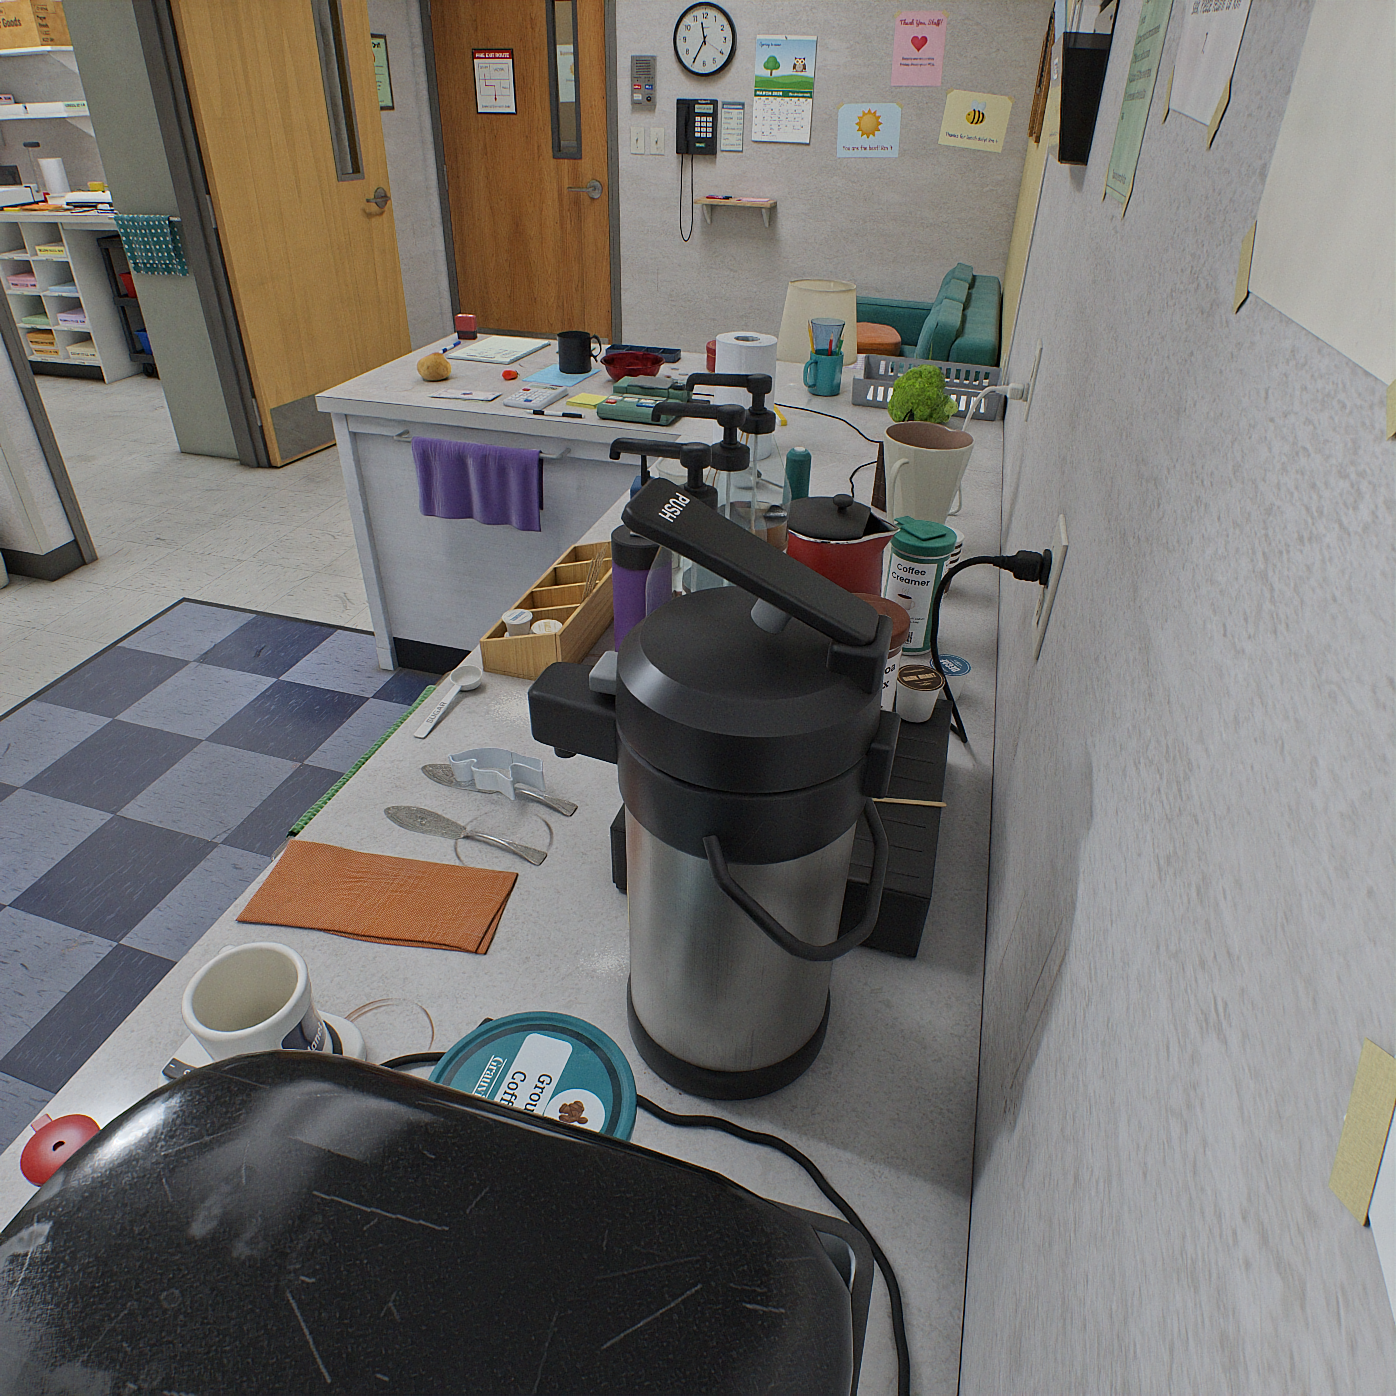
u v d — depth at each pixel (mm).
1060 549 760
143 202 3432
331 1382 228
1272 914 245
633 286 4624
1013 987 627
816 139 4027
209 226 3352
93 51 3147
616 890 852
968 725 1083
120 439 4212
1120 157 810
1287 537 282
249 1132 285
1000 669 1147
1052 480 946
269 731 2341
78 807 2077
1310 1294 185
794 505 1059
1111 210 824
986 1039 699
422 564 2383
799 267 4352
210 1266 250
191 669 2575
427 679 2559
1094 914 443
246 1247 255
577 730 582
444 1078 537
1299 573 268
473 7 4087
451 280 4858
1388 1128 169
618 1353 236
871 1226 601
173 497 3625
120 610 2851
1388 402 224
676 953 600
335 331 3963
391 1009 735
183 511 3509
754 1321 244
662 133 4184
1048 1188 422
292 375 3818
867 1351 537
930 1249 588
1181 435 439
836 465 1807
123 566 3108
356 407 2128
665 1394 228
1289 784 250
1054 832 588
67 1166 278
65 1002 1633
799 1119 665
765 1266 257
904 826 813
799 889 560
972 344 2894
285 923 802
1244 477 334
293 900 826
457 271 4823
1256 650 293
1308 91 318
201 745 2284
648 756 517
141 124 3256
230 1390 225
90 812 2064
